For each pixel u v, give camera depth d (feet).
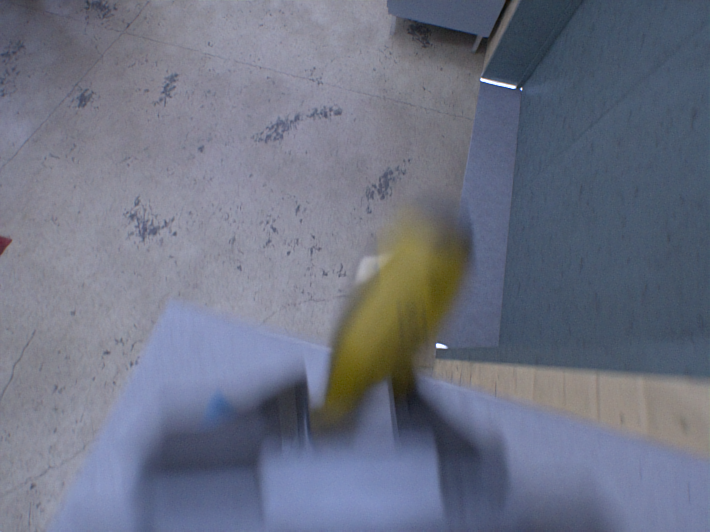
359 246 4.184
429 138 4.955
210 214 4.245
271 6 5.963
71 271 3.850
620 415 1.191
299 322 3.762
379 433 0.204
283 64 5.401
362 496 0.175
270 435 0.209
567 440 0.767
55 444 3.181
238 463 0.192
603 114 2.984
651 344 1.147
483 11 5.017
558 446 0.761
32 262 3.867
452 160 4.814
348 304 0.293
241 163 4.585
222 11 5.830
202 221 4.199
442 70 5.556
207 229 4.159
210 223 4.194
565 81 3.925
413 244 0.254
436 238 0.243
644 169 2.319
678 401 1.011
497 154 4.888
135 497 0.191
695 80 2.116
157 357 0.788
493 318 3.895
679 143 2.097
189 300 3.792
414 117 5.105
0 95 4.807
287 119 4.947
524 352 1.915
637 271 2.135
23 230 4.017
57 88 4.922
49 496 3.025
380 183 4.584
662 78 2.400
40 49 5.210
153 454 0.203
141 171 4.441
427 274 0.244
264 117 4.937
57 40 5.309
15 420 3.242
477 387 2.404
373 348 0.266
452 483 0.211
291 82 5.253
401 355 0.266
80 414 3.289
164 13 5.718
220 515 0.186
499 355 2.205
